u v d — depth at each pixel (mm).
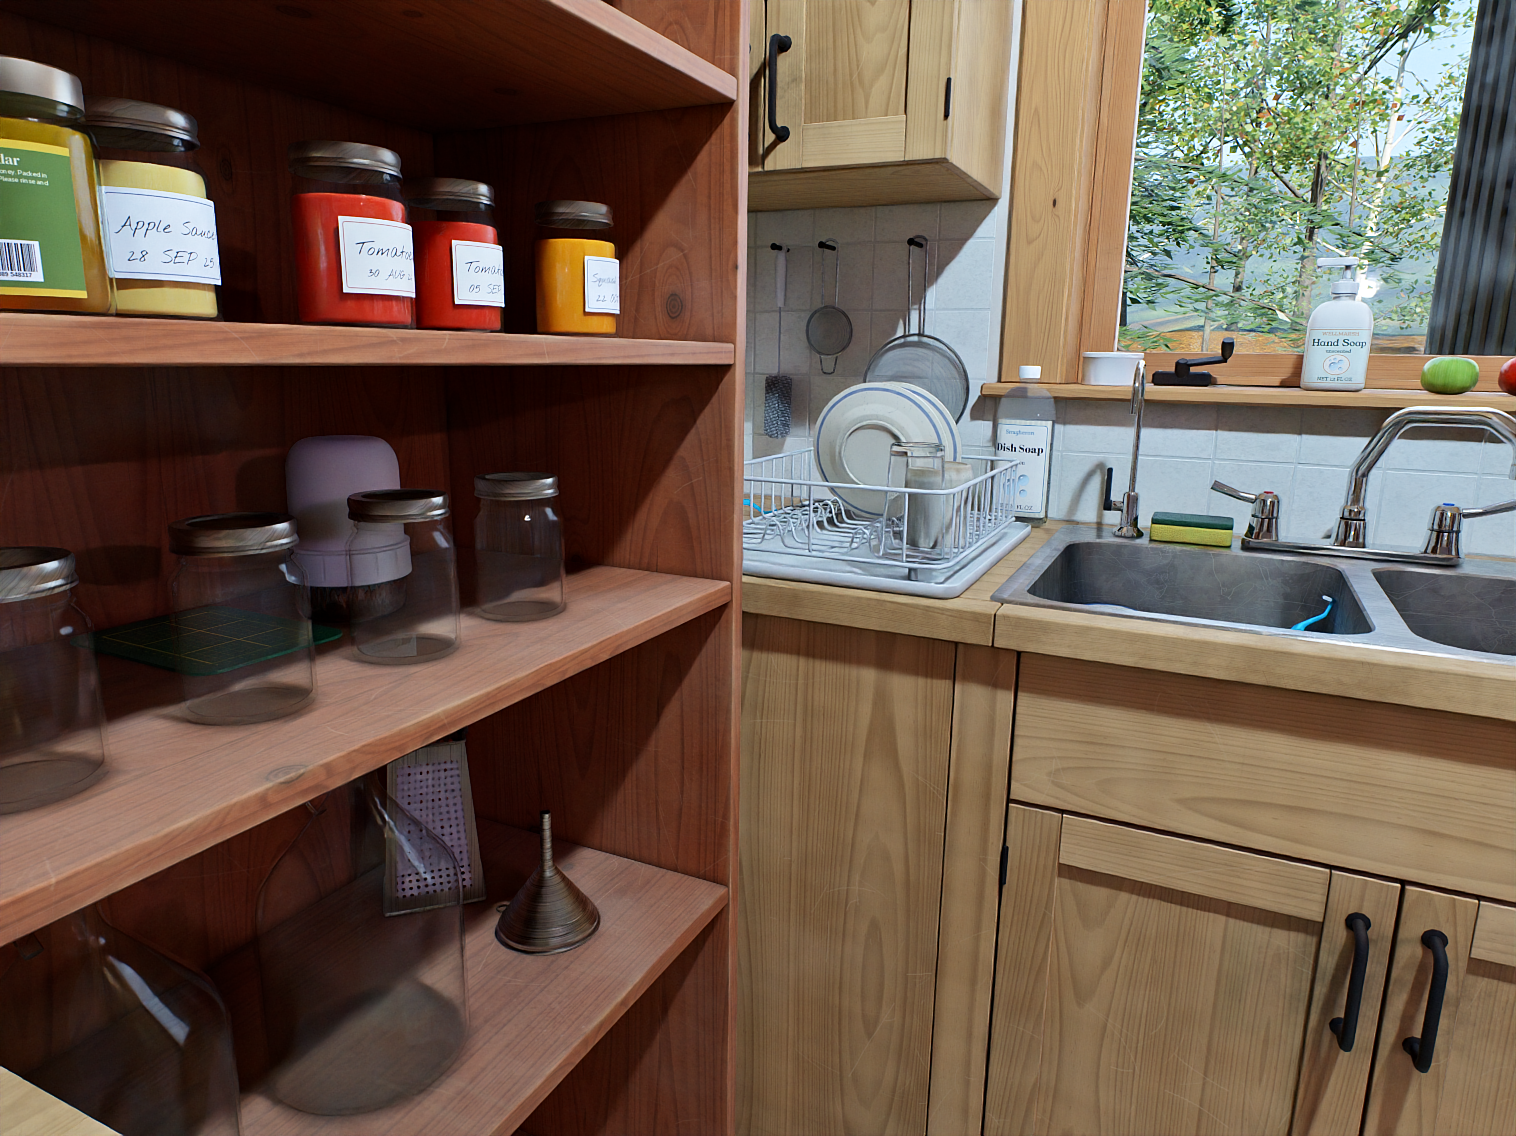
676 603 937
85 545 804
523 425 1115
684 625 1069
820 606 1047
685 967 1157
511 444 1128
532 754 1202
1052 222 1444
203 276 589
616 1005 904
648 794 1134
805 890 1143
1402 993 882
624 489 1071
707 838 1108
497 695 702
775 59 1227
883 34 1207
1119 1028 1013
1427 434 1300
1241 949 944
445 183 781
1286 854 904
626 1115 1245
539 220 930
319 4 687
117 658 745
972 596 1027
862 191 1435
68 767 552
